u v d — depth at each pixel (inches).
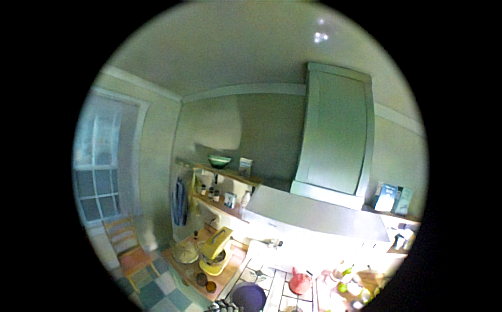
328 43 9.94
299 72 21.77
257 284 21.41
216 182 42.13
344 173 16.45
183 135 50.96
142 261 24.61
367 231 10.63
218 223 42.90
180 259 23.38
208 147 43.69
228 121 39.66
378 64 7.52
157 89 34.34
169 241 57.96
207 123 43.90
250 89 35.03
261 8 6.77
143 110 32.43
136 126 31.81
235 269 27.58
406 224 12.81
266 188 21.83
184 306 21.23
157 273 29.21
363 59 8.86
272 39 13.39
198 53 18.53
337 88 15.52
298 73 22.31
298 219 15.51
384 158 18.88
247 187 37.36
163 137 47.73
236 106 38.22
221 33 12.66
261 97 34.35
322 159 18.21
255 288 20.88
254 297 17.78
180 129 52.30
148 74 23.28
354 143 15.31
